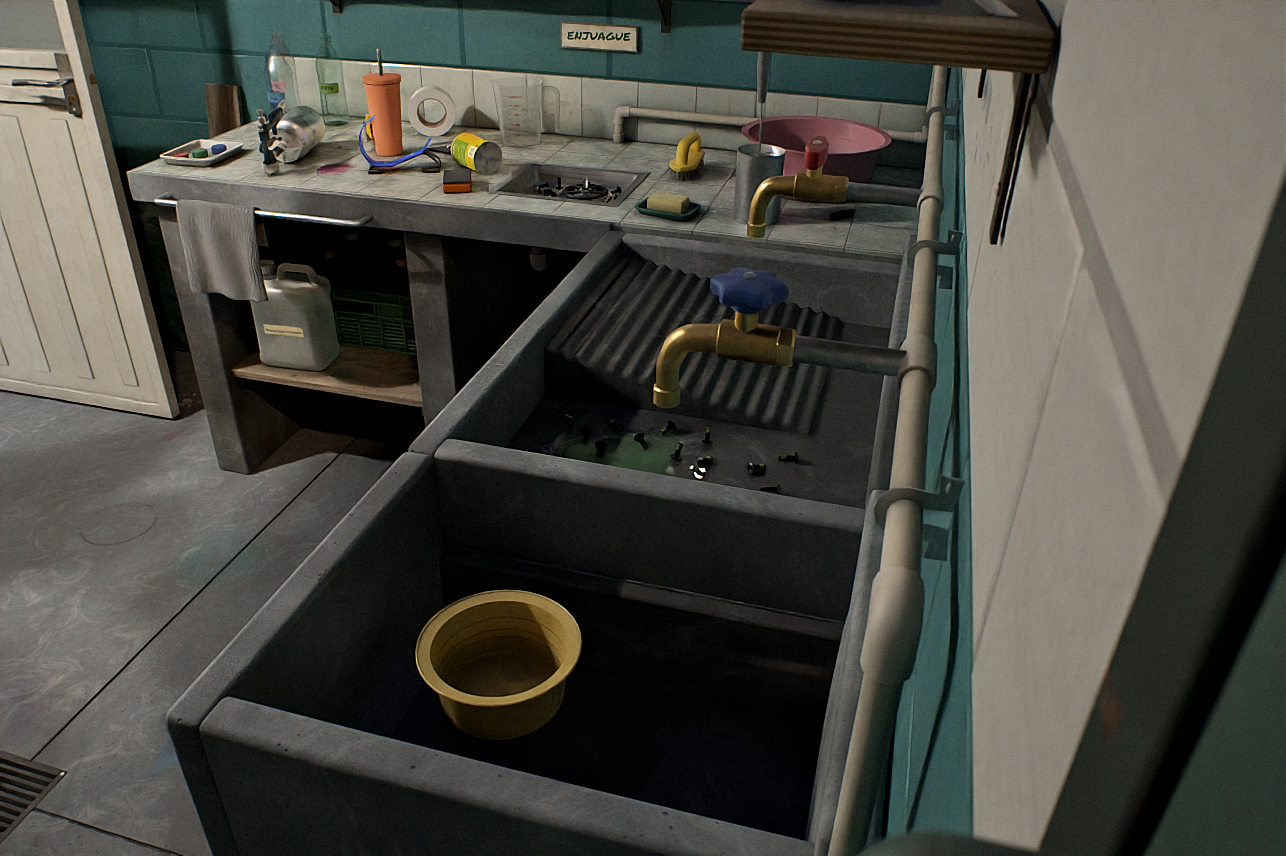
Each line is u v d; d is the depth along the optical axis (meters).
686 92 2.397
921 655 0.666
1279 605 0.136
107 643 2.096
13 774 1.806
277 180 2.165
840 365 0.751
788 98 2.339
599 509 1.190
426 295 2.209
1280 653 0.133
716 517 1.148
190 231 2.169
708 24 2.314
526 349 1.474
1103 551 0.234
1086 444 0.271
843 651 1.033
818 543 1.127
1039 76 0.520
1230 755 0.144
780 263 1.823
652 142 2.484
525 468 1.194
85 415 2.920
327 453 2.768
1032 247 0.443
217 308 2.424
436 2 2.461
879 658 0.494
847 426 1.516
